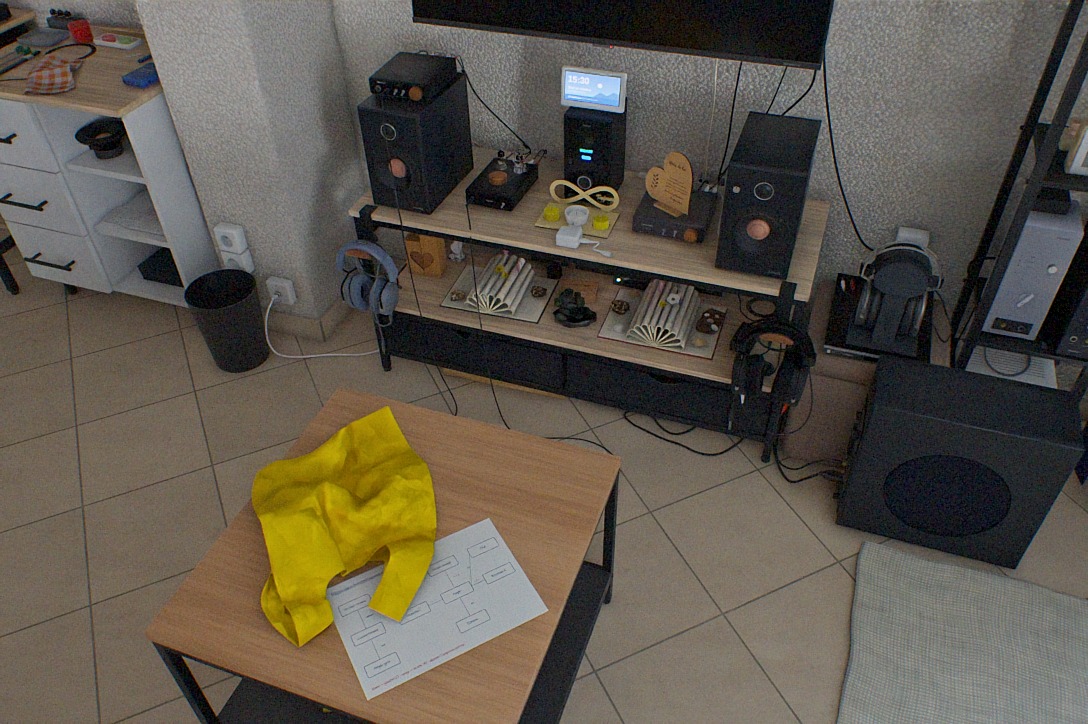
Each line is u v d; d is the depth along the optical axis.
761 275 1.849
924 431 1.733
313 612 1.288
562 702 1.568
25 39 2.399
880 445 1.795
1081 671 1.718
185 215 2.375
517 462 1.565
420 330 2.289
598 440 2.224
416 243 2.294
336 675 1.258
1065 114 1.503
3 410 2.349
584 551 1.427
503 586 1.366
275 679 1.255
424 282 2.337
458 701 1.225
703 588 1.884
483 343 2.191
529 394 2.358
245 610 1.343
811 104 1.974
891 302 1.835
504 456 1.577
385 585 1.340
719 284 1.858
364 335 2.563
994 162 1.916
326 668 1.267
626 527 2.013
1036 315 1.795
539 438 1.609
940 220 2.043
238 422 2.297
